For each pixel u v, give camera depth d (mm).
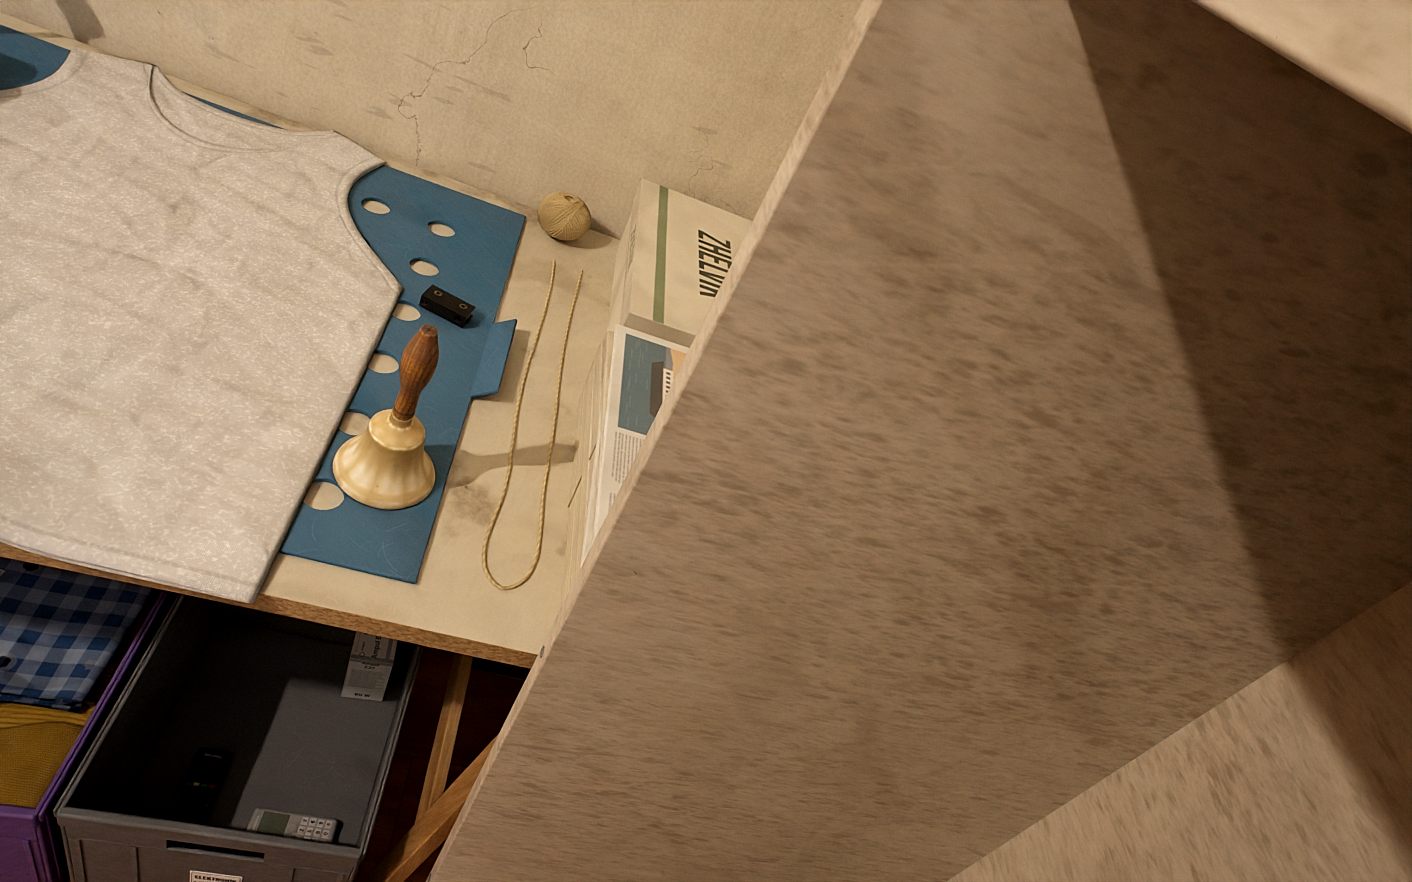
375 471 663
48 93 859
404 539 662
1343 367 374
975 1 271
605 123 1053
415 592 638
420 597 637
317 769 1225
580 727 573
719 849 711
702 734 581
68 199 768
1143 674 540
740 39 988
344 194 942
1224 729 557
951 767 620
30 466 572
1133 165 309
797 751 600
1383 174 314
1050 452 407
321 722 1273
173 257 769
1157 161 308
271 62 997
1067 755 611
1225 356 369
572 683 536
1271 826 513
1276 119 299
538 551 710
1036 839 681
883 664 527
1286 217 325
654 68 1009
